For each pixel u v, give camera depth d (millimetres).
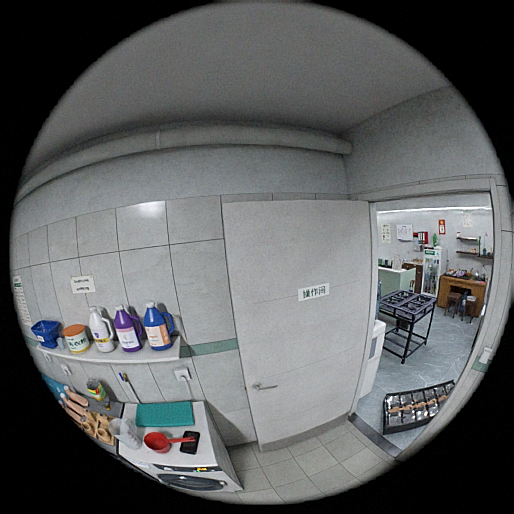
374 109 858
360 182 1212
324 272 1097
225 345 1141
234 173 1085
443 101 426
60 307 763
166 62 435
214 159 1041
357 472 637
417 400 1150
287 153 1175
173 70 501
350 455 905
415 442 511
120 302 925
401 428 932
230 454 1107
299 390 1140
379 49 341
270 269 1004
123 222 907
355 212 1131
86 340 747
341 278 1136
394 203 4529
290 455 1073
